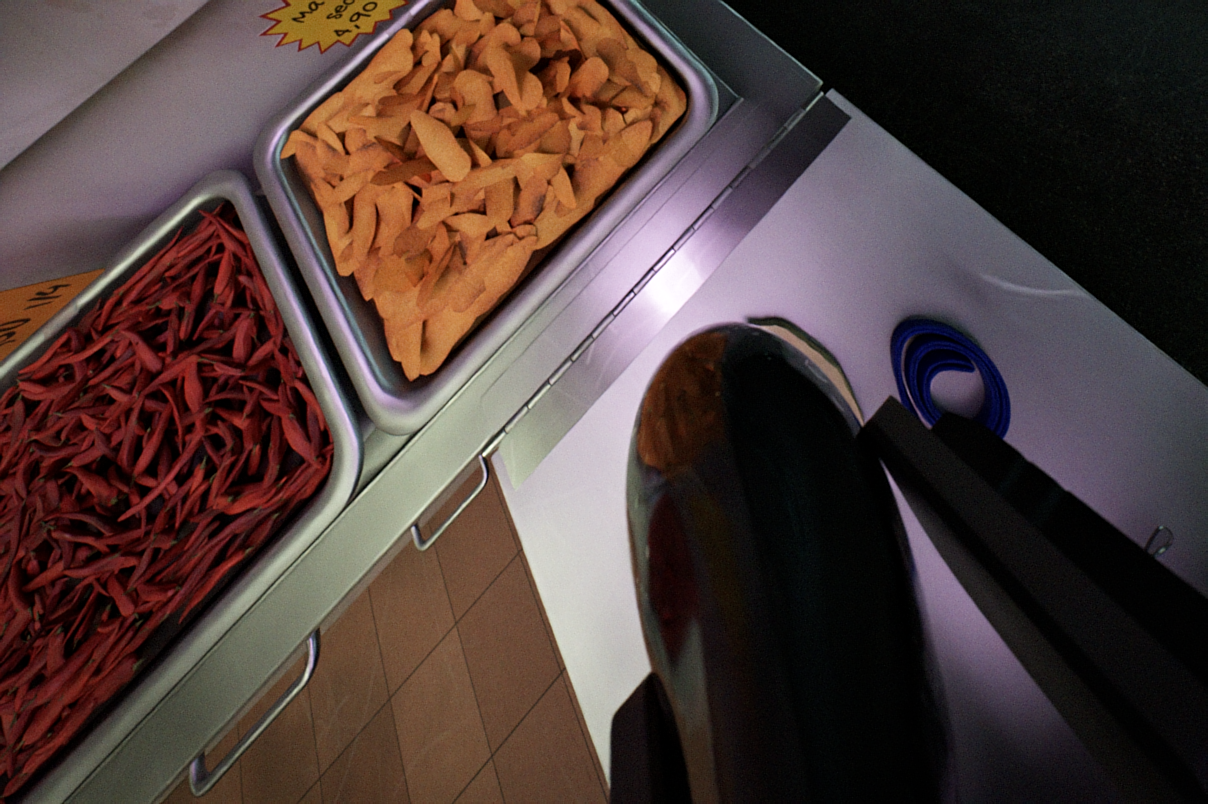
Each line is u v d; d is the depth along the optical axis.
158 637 0.227
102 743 0.213
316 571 0.280
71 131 0.261
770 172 0.309
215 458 0.254
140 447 0.257
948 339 0.238
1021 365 0.229
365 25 0.305
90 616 0.228
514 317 0.248
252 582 0.225
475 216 0.266
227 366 0.270
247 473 0.254
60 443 0.261
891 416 0.056
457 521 0.951
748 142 0.324
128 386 0.270
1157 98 0.930
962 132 1.008
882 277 0.264
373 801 0.795
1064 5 1.069
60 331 0.291
